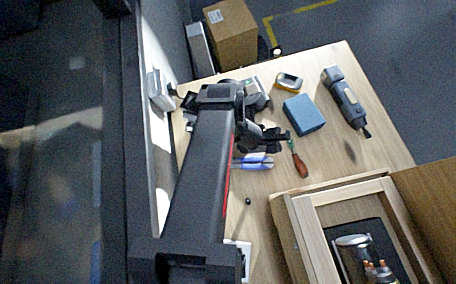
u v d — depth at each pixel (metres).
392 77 1.617
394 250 0.433
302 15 1.953
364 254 0.376
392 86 1.591
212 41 1.302
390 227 0.473
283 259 0.525
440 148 1.394
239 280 0.186
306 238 0.279
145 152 0.476
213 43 1.283
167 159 0.628
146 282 0.157
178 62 1.216
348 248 0.390
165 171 0.587
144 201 0.437
